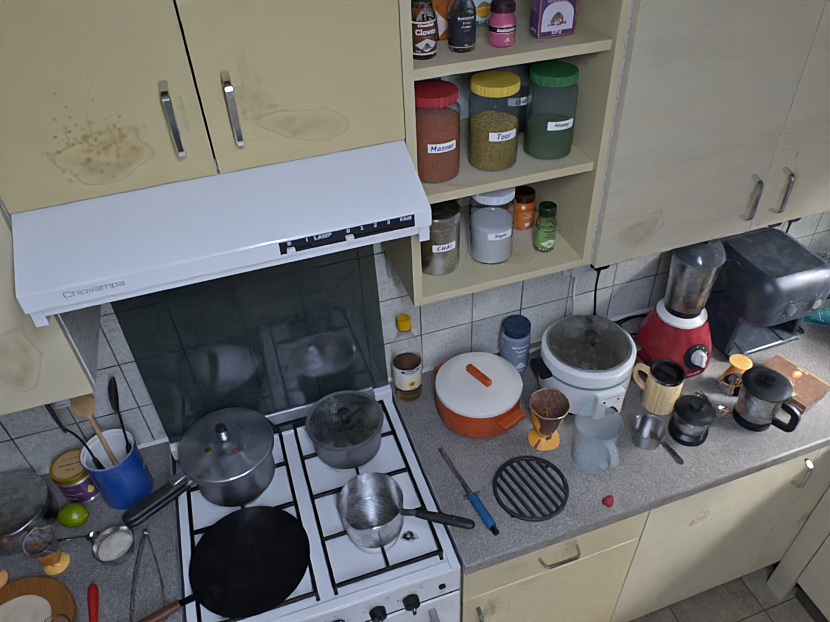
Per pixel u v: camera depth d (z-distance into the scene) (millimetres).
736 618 2184
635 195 1282
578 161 1241
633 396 1769
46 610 1325
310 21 886
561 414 1610
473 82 1141
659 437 1655
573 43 1078
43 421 1549
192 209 954
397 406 1783
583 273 1794
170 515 1538
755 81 1203
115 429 1538
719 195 1359
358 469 1603
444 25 1093
